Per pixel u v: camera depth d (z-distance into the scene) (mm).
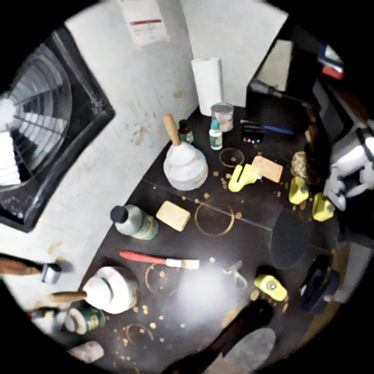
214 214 308
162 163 425
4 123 74
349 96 426
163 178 394
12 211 113
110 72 194
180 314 208
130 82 246
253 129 354
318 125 361
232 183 306
